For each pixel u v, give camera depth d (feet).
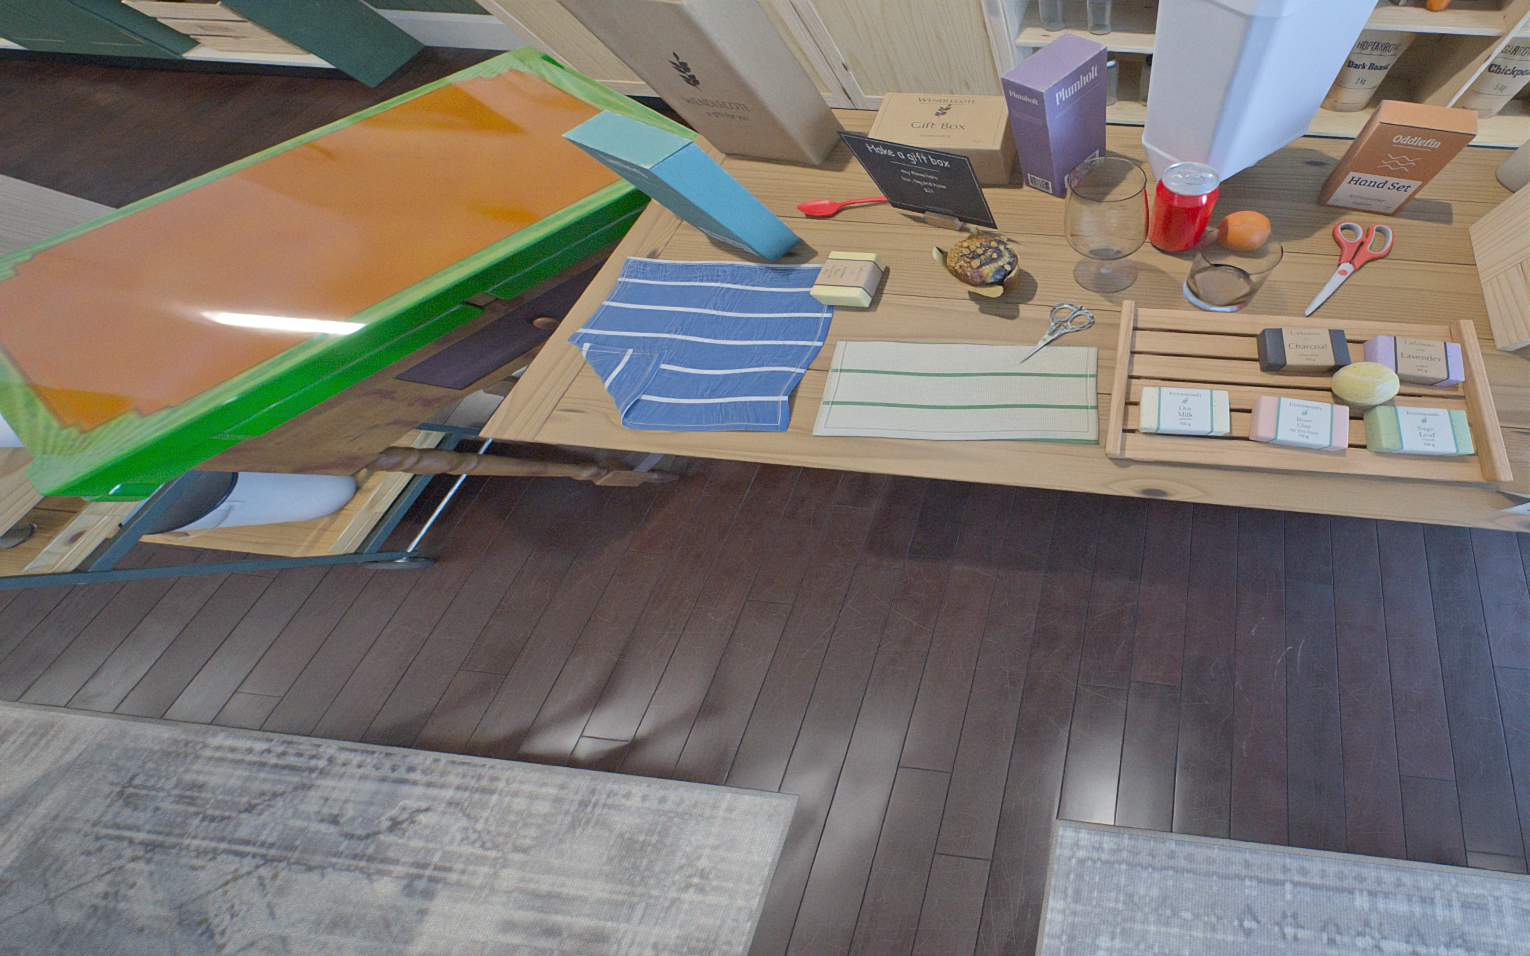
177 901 2.993
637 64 1.630
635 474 3.677
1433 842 3.117
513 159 2.392
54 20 5.730
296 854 3.087
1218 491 1.434
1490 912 2.966
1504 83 5.070
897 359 1.612
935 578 3.798
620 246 1.834
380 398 2.203
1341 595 3.743
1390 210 1.864
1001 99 1.881
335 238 2.177
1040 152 1.719
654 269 1.779
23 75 6.506
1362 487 1.439
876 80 5.285
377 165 2.375
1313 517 3.996
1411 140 1.540
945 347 1.634
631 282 1.753
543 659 3.563
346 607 3.714
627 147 1.336
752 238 1.665
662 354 1.624
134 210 2.250
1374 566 3.833
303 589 3.769
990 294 1.567
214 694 3.471
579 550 3.892
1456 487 1.439
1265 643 3.603
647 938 2.921
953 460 1.476
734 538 3.929
